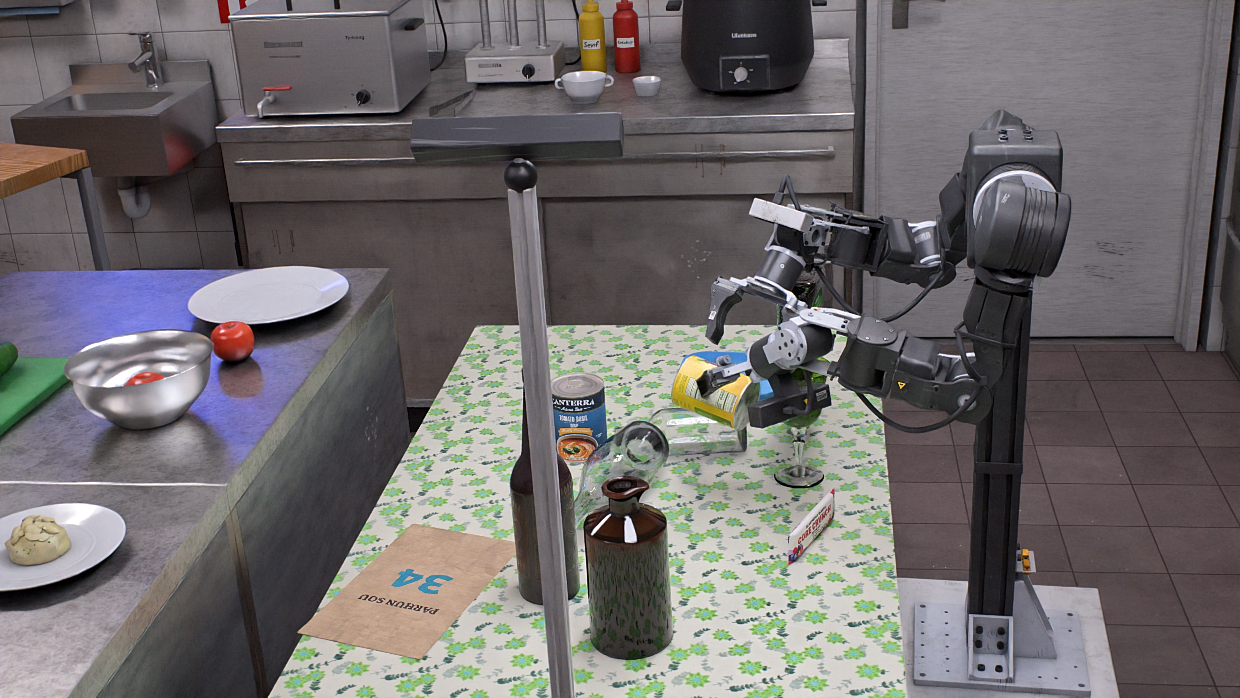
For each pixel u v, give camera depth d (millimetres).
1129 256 4211
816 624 1818
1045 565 3209
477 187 3610
